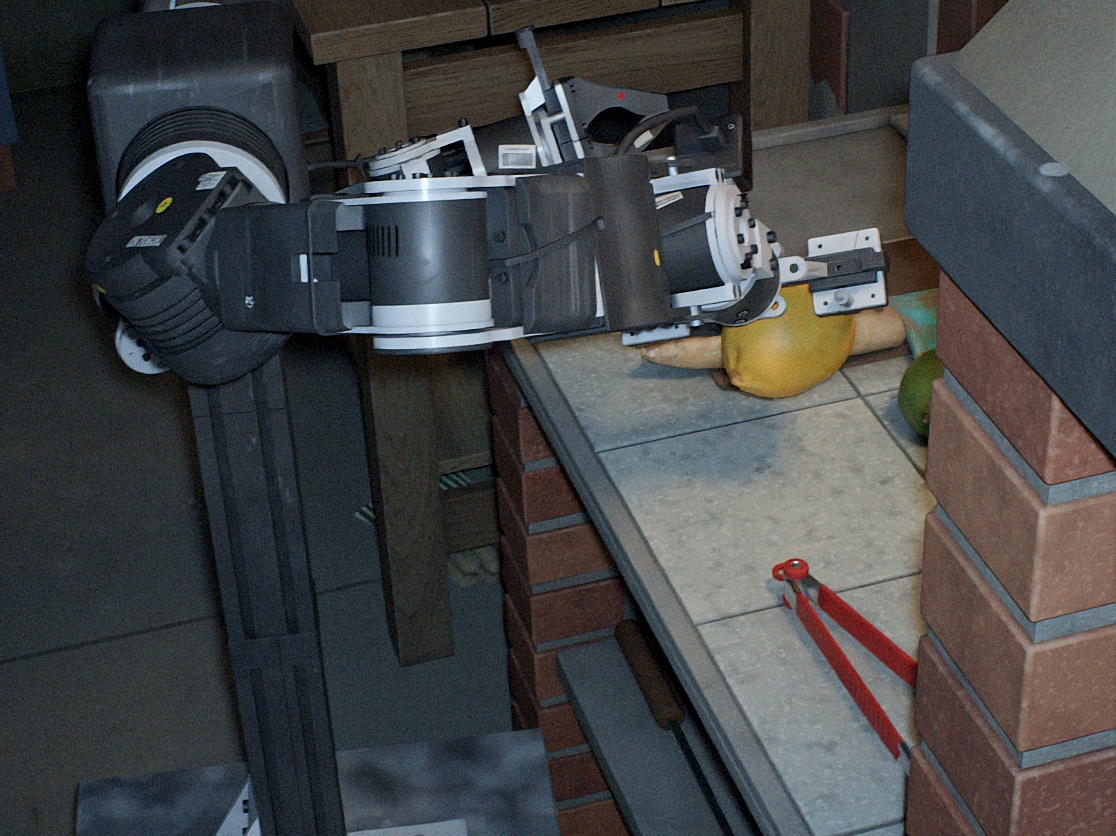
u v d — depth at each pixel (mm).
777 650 1357
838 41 2424
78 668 2786
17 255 3680
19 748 2665
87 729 2688
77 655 2808
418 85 2371
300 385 3306
